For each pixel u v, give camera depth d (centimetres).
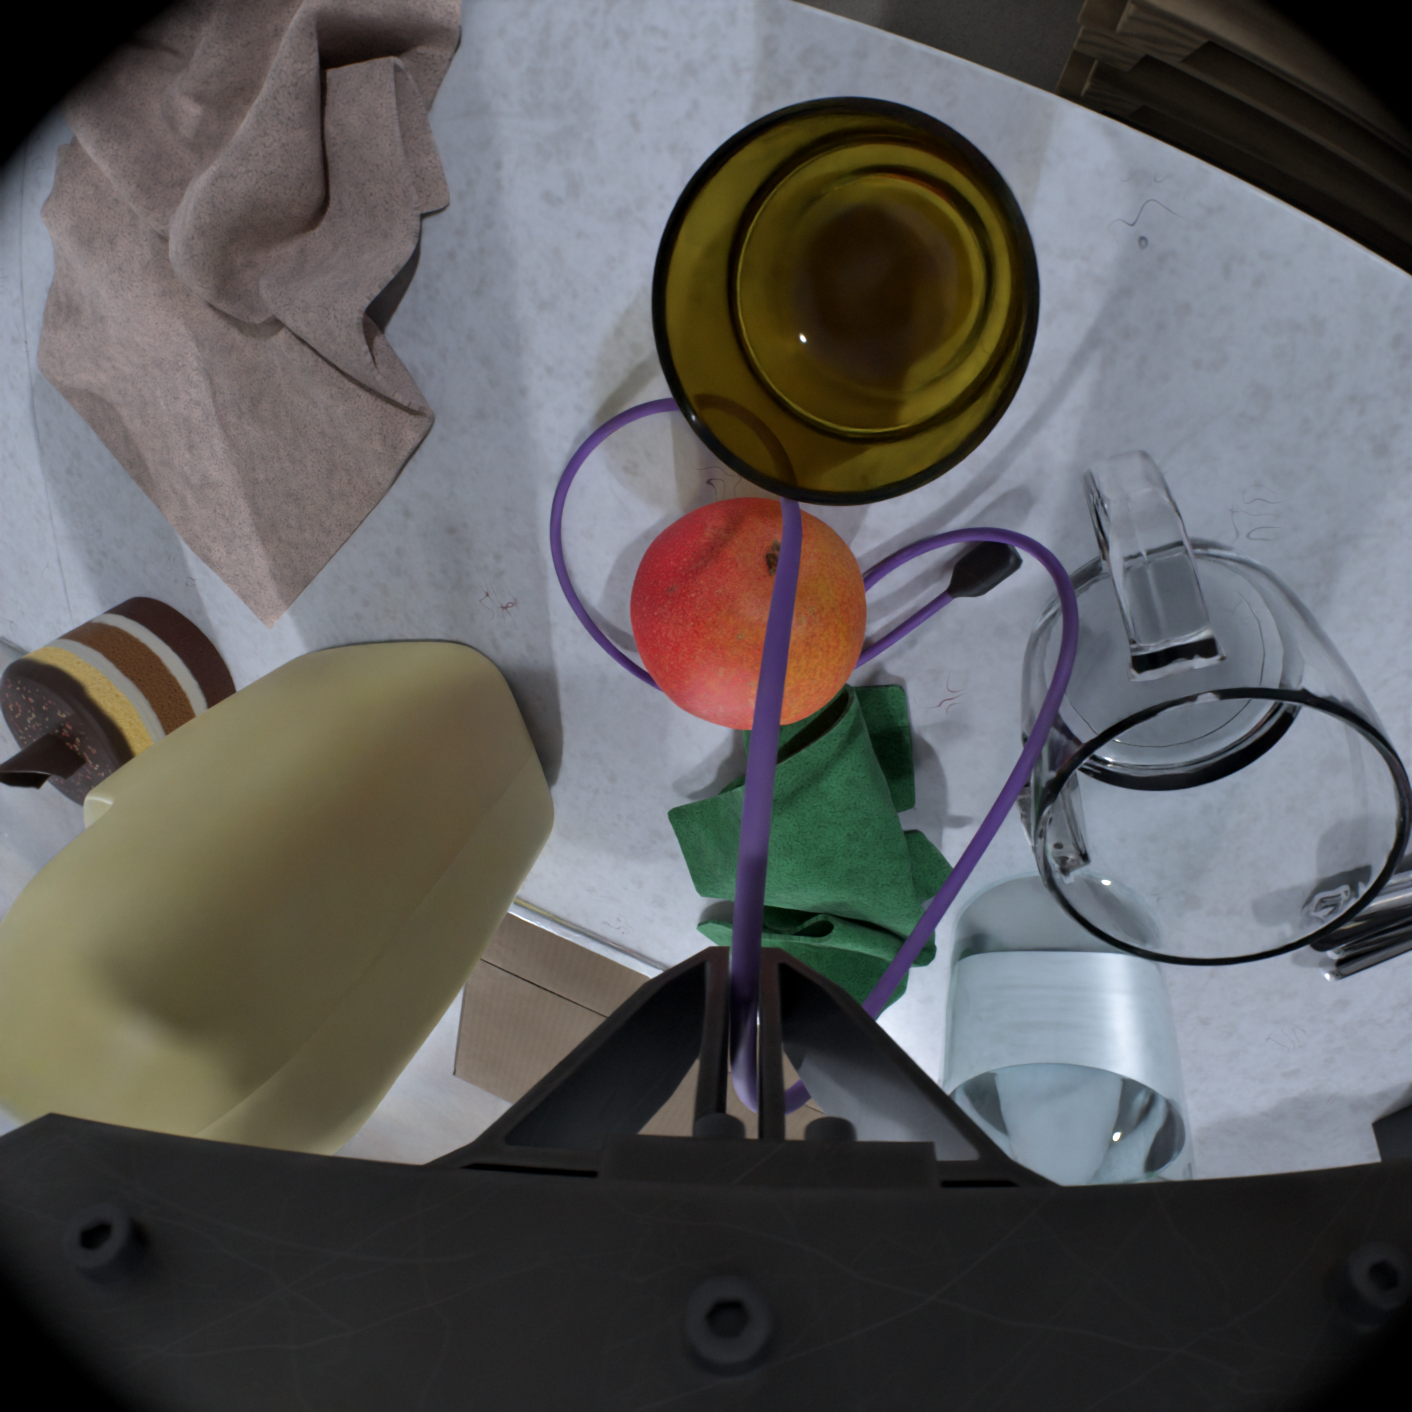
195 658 37.2
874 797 29.2
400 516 30.8
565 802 37.1
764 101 19.9
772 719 11.2
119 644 34.6
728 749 32.5
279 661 37.4
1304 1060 33.0
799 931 32.9
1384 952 27.2
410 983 25.8
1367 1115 33.8
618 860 38.2
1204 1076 35.2
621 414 25.4
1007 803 19.1
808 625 21.2
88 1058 17.9
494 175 22.8
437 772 27.6
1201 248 18.9
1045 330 21.2
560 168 22.2
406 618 33.6
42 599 40.7
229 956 19.9
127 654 34.6
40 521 37.3
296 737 25.4
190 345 28.8
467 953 28.8
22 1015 18.2
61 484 35.3
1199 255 19.0
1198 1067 35.0
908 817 31.8
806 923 32.6
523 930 69.6
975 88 18.4
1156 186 18.5
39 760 32.7
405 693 28.2
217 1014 19.5
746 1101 12.1
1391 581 21.8
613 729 33.7
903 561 25.6
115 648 34.4
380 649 31.8
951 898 18.9
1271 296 19.0
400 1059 25.6
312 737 25.3
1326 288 18.4
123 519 35.4
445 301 25.5
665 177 21.7
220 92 21.5
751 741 11.2
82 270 26.8
